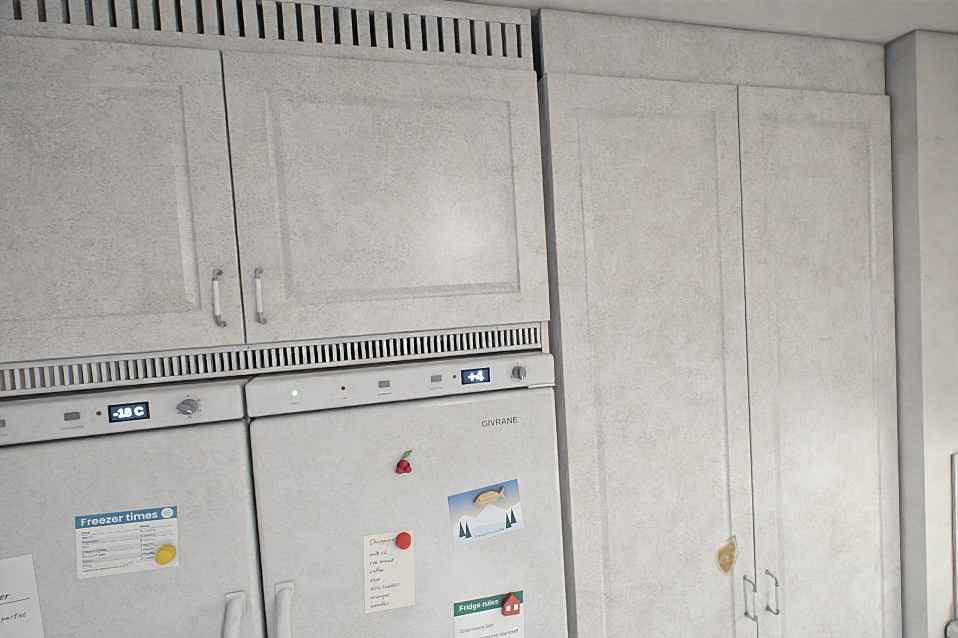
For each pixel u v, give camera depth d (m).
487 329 1.052
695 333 1.167
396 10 0.980
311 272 0.933
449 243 1.002
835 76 1.273
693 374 1.169
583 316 1.088
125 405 0.807
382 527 0.928
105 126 0.837
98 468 0.802
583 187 1.083
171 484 0.831
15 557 0.775
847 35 1.257
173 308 0.877
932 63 1.265
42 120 0.814
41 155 0.815
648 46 1.125
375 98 0.959
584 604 1.109
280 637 0.833
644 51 1.122
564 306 1.075
